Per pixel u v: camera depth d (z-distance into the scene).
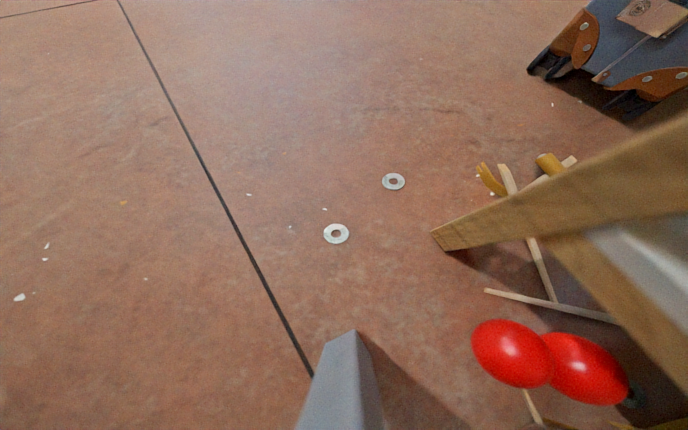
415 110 0.388
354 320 0.268
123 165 0.330
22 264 0.277
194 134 0.354
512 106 0.400
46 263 0.278
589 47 0.340
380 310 0.273
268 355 0.253
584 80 0.431
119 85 0.384
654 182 0.086
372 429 0.113
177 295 0.271
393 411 0.239
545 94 0.414
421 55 0.439
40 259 0.280
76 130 0.348
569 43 0.351
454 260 0.298
